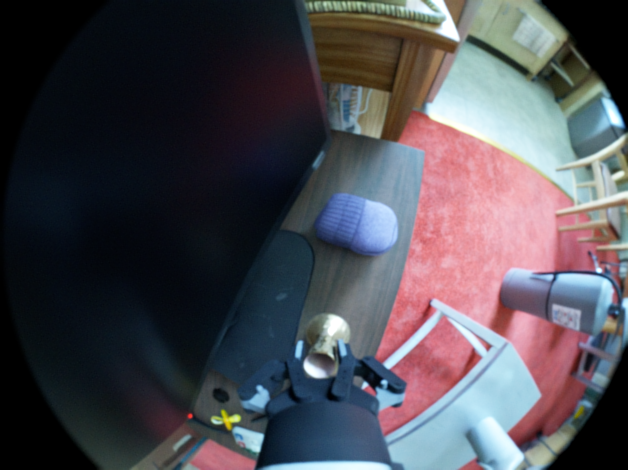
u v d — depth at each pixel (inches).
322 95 5.42
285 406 4.27
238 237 5.89
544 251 26.69
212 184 3.69
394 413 29.37
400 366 30.18
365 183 11.21
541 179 27.35
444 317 29.78
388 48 6.00
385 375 5.41
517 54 20.70
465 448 9.63
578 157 23.43
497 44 22.78
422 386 29.19
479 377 10.83
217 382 11.73
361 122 25.53
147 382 3.62
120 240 2.09
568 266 24.52
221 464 33.17
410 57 5.88
